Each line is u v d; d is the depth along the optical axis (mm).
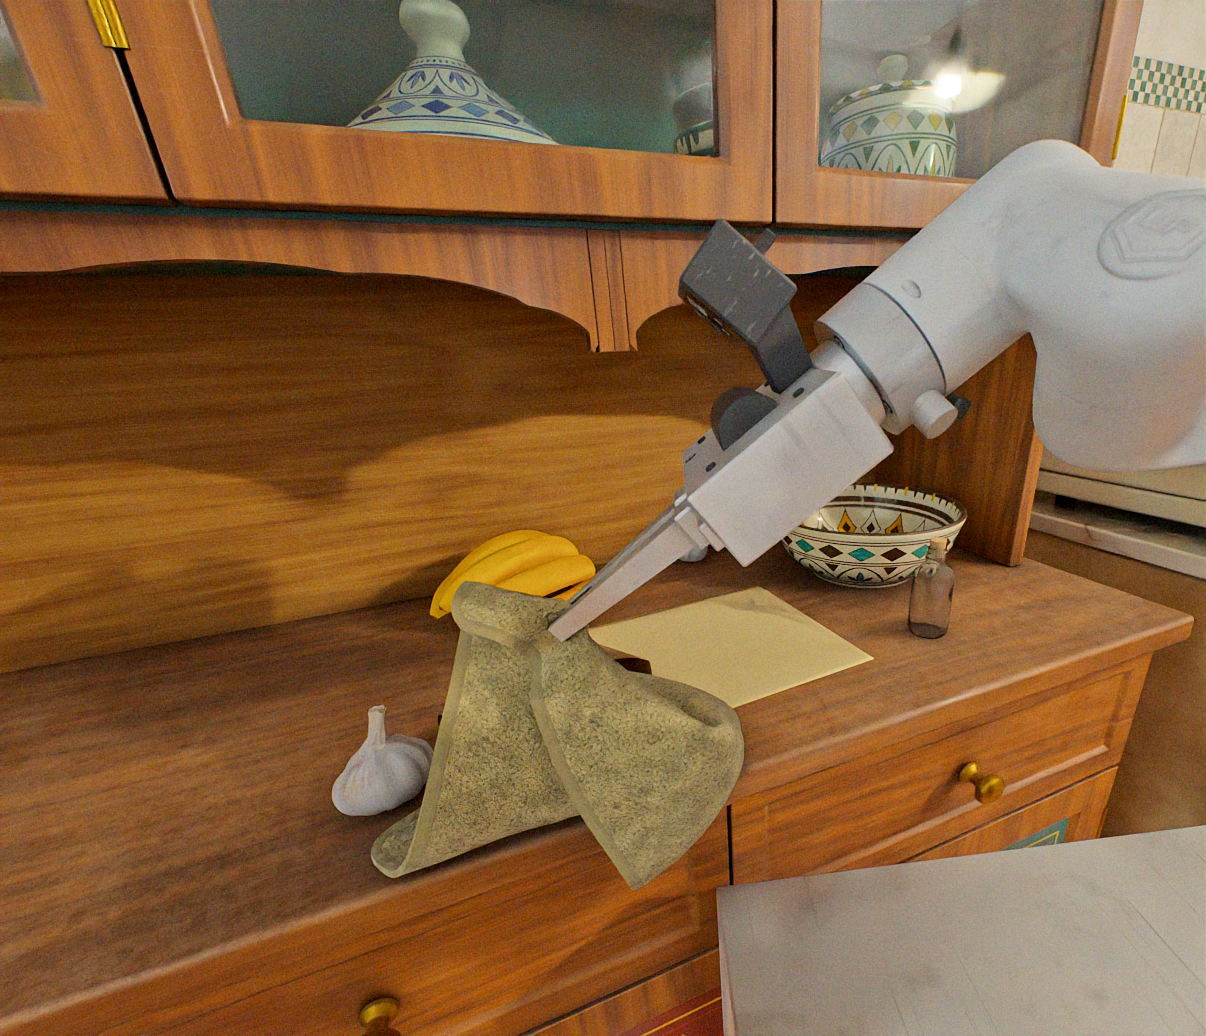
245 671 564
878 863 548
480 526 719
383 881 329
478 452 688
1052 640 551
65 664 594
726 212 425
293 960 313
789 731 440
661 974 477
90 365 530
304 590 665
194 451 582
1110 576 858
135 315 530
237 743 456
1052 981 339
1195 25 899
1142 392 231
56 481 548
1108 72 513
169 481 582
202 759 439
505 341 659
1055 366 248
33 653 586
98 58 283
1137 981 337
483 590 329
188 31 291
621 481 772
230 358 568
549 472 730
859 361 273
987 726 550
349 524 660
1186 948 354
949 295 257
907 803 541
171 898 324
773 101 416
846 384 243
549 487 736
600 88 615
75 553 572
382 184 342
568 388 704
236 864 344
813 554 658
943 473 801
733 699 482
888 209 475
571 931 425
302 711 494
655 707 347
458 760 327
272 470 613
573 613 330
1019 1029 316
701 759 345
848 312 273
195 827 374
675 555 312
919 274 260
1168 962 346
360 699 508
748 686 500
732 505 261
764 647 563
